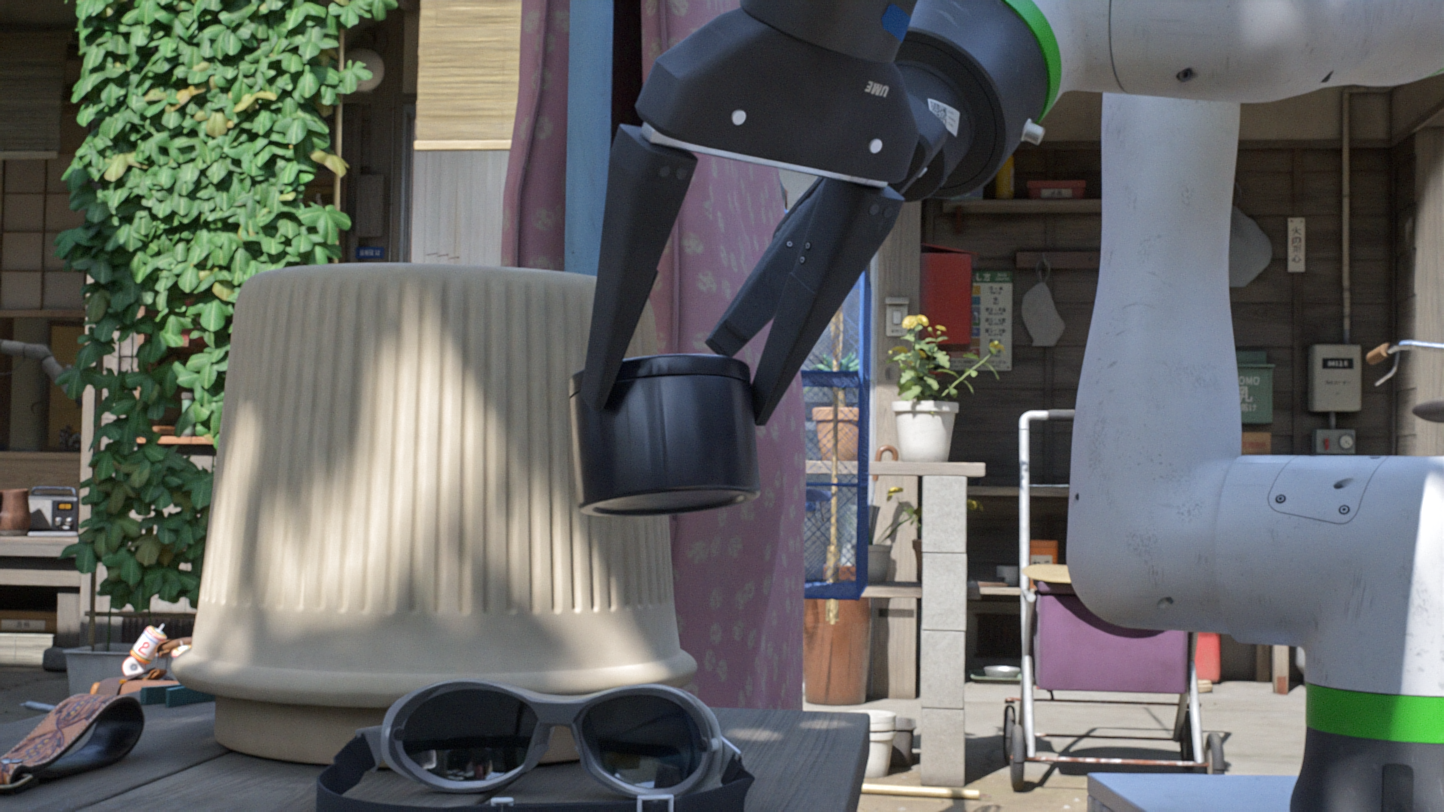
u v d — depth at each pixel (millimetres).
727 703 1495
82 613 6120
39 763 788
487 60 5026
